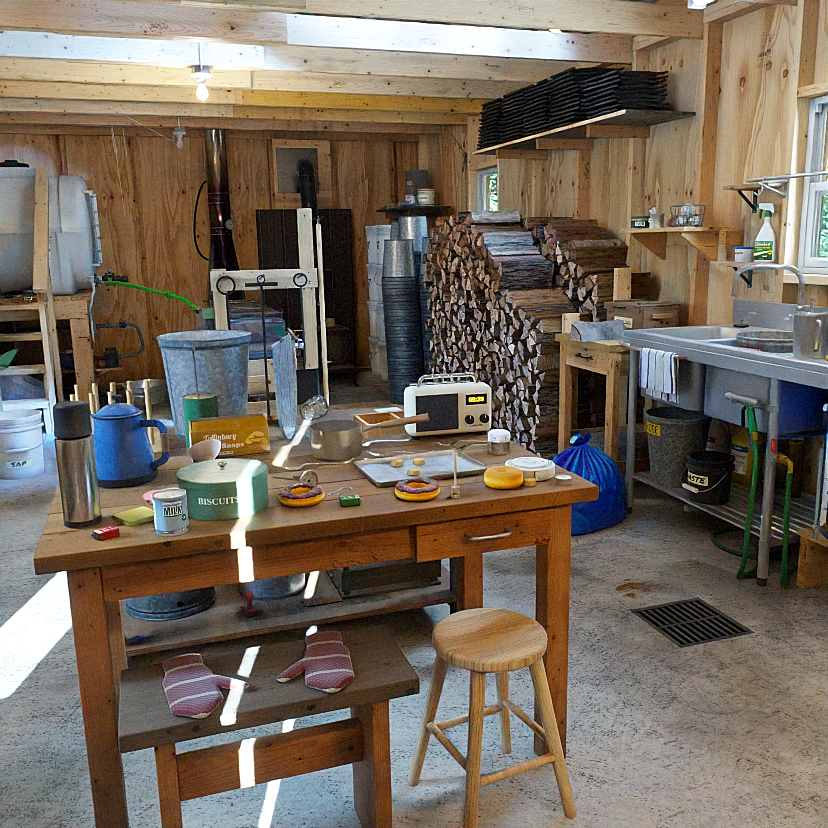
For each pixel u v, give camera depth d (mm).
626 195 4961
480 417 2428
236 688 1630
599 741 2187
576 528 3673
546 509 1943
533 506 1890
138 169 7406
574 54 4525
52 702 2425
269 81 5217
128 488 1993
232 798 1991
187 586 1718
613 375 3950
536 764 1854
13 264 6413
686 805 1935
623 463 4076
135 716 1557
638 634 2770
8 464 4724
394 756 2140
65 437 1668
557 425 4619
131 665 2630
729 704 2347
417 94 5536
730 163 4080
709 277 4302
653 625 2833
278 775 1744
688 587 3131
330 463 2164
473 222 5184
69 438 1678
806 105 3556
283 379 2547
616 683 2469
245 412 2681
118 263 7586
